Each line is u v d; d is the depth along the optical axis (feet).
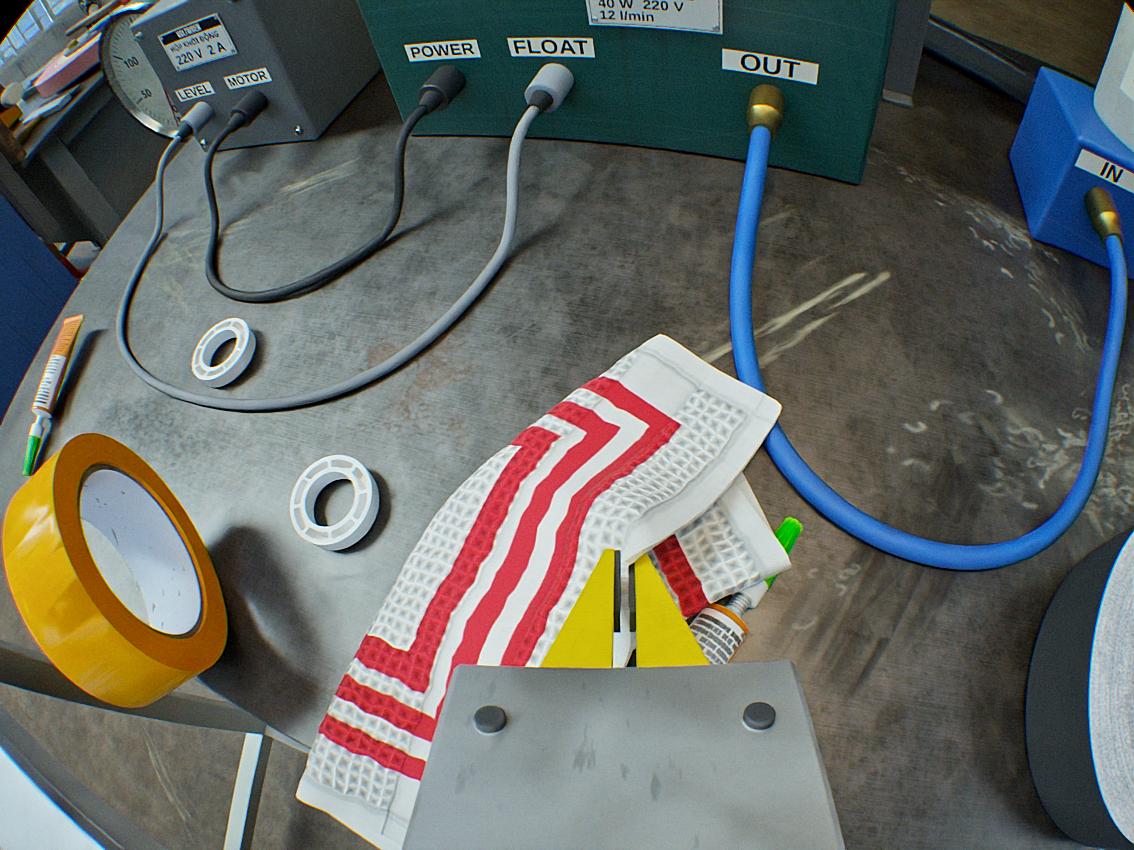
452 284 1.035
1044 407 0.793
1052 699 0.550
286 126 1.304
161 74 1.158
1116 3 0.921
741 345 0.864
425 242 1.094
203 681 0.779
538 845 0.269
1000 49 1.288
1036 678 0.605
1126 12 0.511
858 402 0.842
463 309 0.991
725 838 0.265
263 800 3.100
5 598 3.992
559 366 0.931
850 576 0.739
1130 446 0.736
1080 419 0.773
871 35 0.738
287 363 1.015
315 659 0.779
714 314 0.938
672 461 0.786
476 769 0.317
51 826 0.602
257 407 0.964
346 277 1.086
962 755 0.609
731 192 1.055
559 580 0.697
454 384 0.943
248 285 1.130
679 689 0.370
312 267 1.116
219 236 1.234
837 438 0.823
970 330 0.870
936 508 0.756
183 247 1.249
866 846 0.583
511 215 1.006
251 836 2.678
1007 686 0.634
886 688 0.669
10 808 0.613
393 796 0.675
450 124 1.207
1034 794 0.557
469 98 1.127
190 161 1.459
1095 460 0.705
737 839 0.263
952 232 0.964
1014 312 0.874
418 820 0.282
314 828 3.007
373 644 0.736
